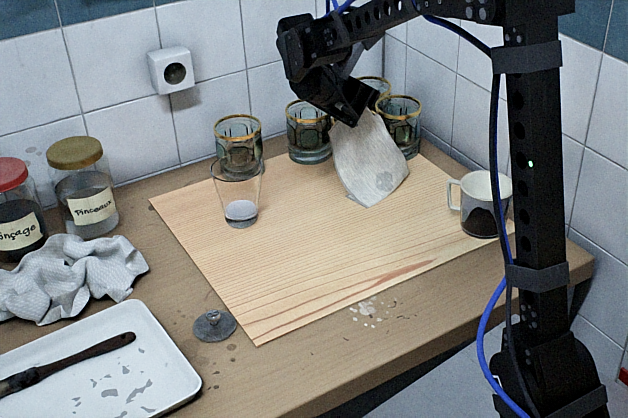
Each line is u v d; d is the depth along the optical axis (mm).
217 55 1327
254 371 985
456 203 1279
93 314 1079
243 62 1362
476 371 951
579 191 1173
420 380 941
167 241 1214
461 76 1336
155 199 1306
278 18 1357
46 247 1176
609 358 1237
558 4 617
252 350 1016
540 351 703
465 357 971
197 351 1016
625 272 1144
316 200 1294
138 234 1231
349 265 1152
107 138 1291
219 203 1293
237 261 1165
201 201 1299
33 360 1004
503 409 752
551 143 653
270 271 1144
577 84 1106
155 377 976
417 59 1433
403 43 1458
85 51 1198
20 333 1051
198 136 1387
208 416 927
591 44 1060
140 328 1050
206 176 1368
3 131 1189
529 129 642
